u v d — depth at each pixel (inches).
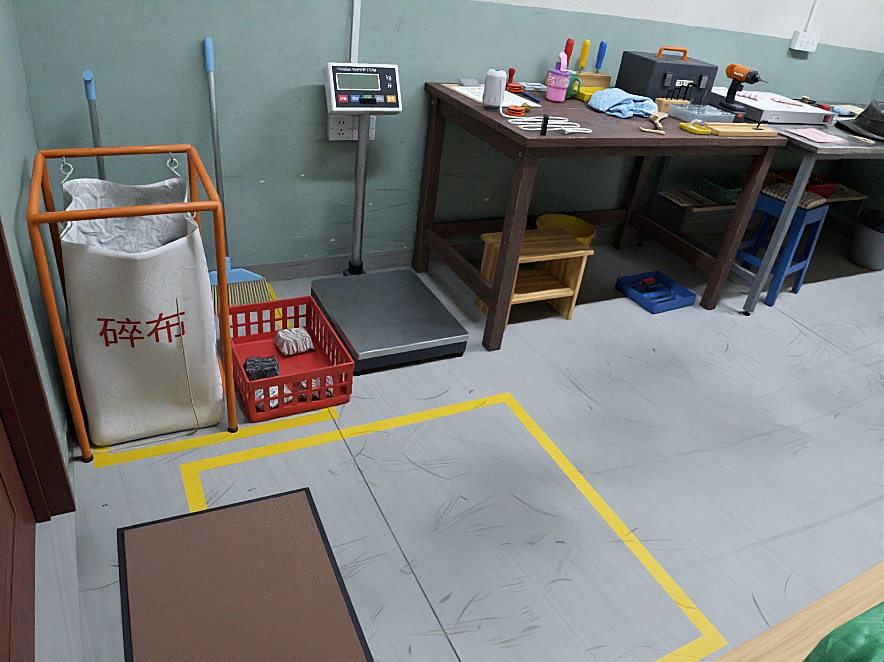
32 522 53.47
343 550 57.48
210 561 54.24
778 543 64.42
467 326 93.26
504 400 79.39
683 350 95.21
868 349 103.18
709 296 106.58
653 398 83.72
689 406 83.18
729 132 87.33
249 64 79.52
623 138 77.91
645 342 95.80
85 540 54.50
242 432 68.69
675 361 92.24
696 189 124.45
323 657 48.34
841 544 65.22
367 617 52.10
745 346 98.67
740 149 90.72
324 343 80.65
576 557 60.05
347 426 71.73
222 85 79.39
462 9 88.18
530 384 82.98
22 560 47.19
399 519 61.38
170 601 50.51
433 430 73.00
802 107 106.98
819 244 143.73
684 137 82.77
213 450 65.87
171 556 54.09
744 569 61.04
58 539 54.16
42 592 49.73
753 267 126.48
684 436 77.69
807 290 120.40
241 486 62.28
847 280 127.54
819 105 121.62
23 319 46.13
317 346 83.64
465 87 90.45
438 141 94.42
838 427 83.22
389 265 105.53
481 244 112.00
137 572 52.29
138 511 57.98
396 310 86.86
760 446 77.79
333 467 66.10
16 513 47.64
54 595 49.68
